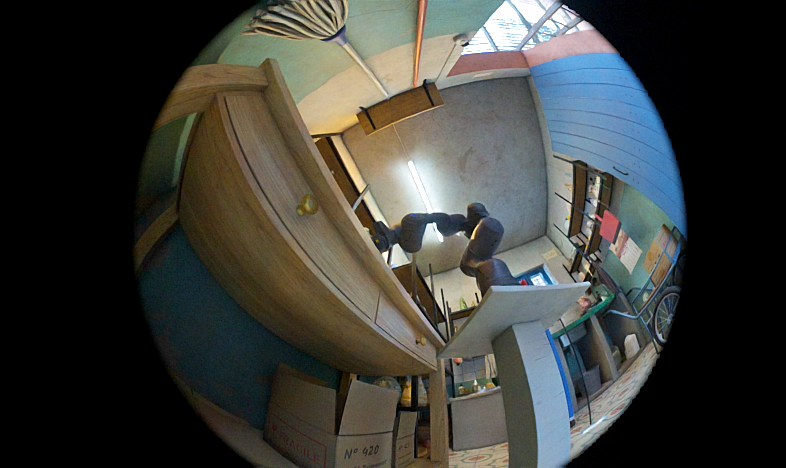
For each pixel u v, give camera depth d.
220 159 0.123
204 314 0.225
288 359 0.487
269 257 0.220
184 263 0.196
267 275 0.248
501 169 1.915
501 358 0.290
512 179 1.976
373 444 0.184
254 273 0.250
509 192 2.083
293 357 0.517
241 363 0.277
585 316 0.860
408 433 0.316
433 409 0.438
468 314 2.038
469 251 0.601
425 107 1.213
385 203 2.234
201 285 0.253
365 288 0.354
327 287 0.251
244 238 0.200
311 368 0.569
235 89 0.092
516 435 0.113
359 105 1.034
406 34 0.308
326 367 0.652
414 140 1.781
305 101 0.529
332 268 0.276
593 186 1.012
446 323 2.049
